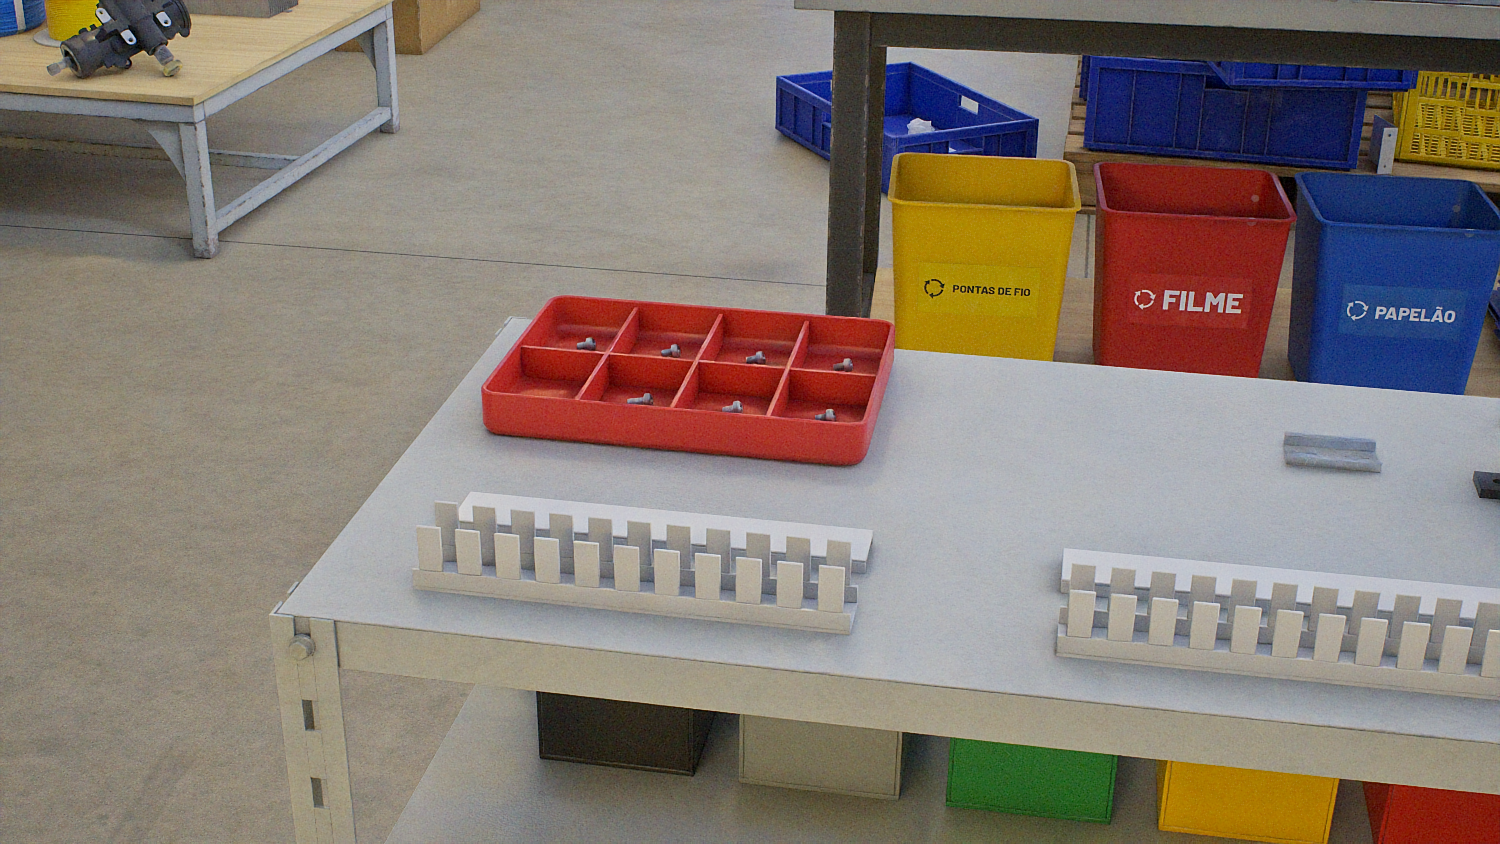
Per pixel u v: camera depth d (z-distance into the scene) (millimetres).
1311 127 4024
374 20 4506
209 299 3643
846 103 2529
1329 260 2660
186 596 2607
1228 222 2647
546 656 929
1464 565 1010
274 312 3585
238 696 2382
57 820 2139
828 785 1192
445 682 2420
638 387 1201
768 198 4263
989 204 2914
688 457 1118
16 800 2172
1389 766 873
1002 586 983
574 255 3899
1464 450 1142
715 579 937
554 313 1276
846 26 2485
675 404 1125
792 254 3924
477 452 1120
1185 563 990
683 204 4215
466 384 1211
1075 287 3217
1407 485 1097
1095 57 4051
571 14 5945
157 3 3841
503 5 6053
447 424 1155
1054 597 973
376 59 4624
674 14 5963
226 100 3838
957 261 2720
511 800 1182
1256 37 2444
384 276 3771
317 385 3275
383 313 3588
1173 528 1045
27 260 3832
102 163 4446
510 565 955
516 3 6082
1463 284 2654
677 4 6098
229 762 2251
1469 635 877
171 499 2873
